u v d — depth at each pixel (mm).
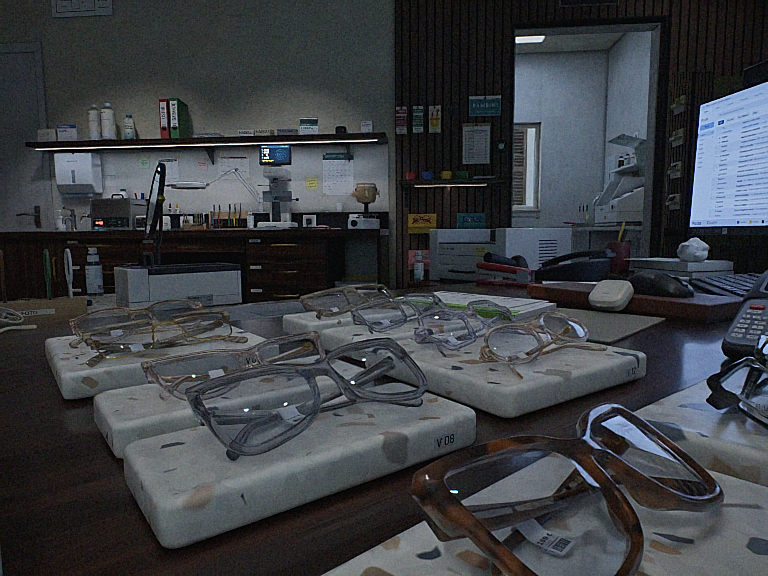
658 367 500
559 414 374
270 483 234
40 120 3518
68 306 862
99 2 3397
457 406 322
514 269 1241
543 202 6449
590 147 6325
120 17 3401
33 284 3040
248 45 3341
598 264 1339
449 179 3086
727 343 526
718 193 1425
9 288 3057
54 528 234
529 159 10125
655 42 3143
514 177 10180
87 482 278
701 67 3070
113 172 3509
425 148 3275
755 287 623
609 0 3070
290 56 3323
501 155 3240
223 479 229
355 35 3270
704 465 269
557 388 383
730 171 1382
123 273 925
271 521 238
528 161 10131
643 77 5165
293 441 272
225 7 3329
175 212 3497
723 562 170
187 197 3478
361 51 3277
